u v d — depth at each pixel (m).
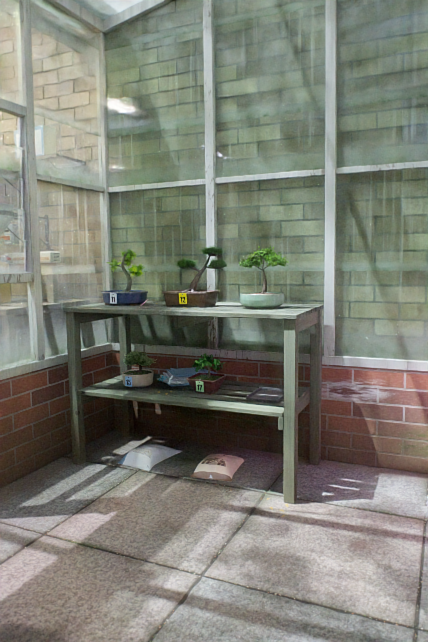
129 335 2.748
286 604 1.400
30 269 2.286
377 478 2.213
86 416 2.670
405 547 1.671
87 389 2.375
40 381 2.354
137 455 2.401
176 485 2.174
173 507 1.978
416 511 1.911
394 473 2.262
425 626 1.300
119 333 2.733
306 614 1.358
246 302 2.124
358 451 2.358
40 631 1.301
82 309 2.288
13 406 2.208
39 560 1.624
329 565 1.579
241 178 2.456
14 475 2.223
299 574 1.536
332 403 2.384
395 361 2.246
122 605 1.403
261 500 2.033
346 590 1.455
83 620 1.343
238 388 2.360
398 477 2.219
